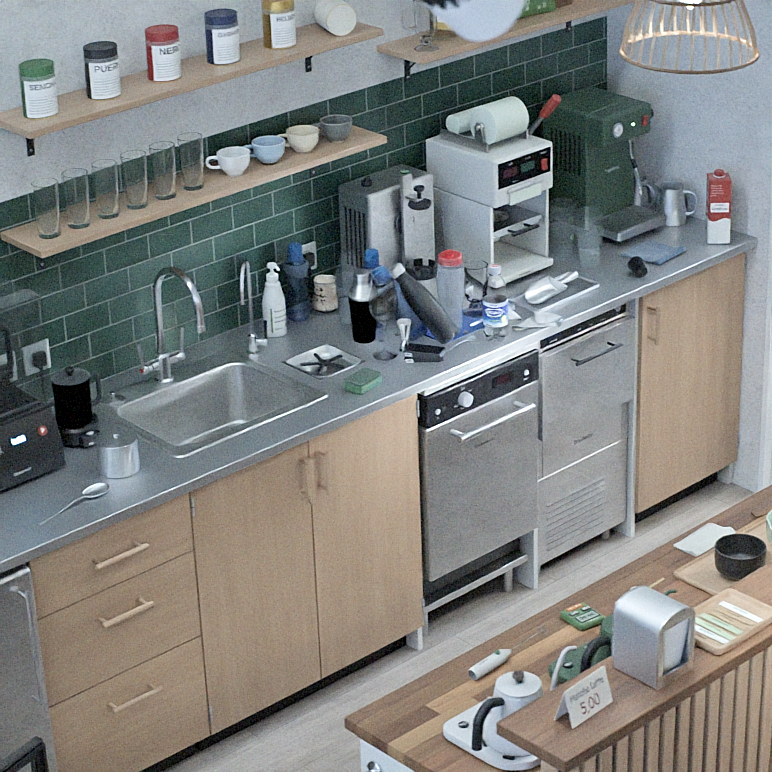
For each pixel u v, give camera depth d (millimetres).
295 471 5656
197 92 5831
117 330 5887
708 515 6943
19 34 5368
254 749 5827
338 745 5835
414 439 5943
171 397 5852
